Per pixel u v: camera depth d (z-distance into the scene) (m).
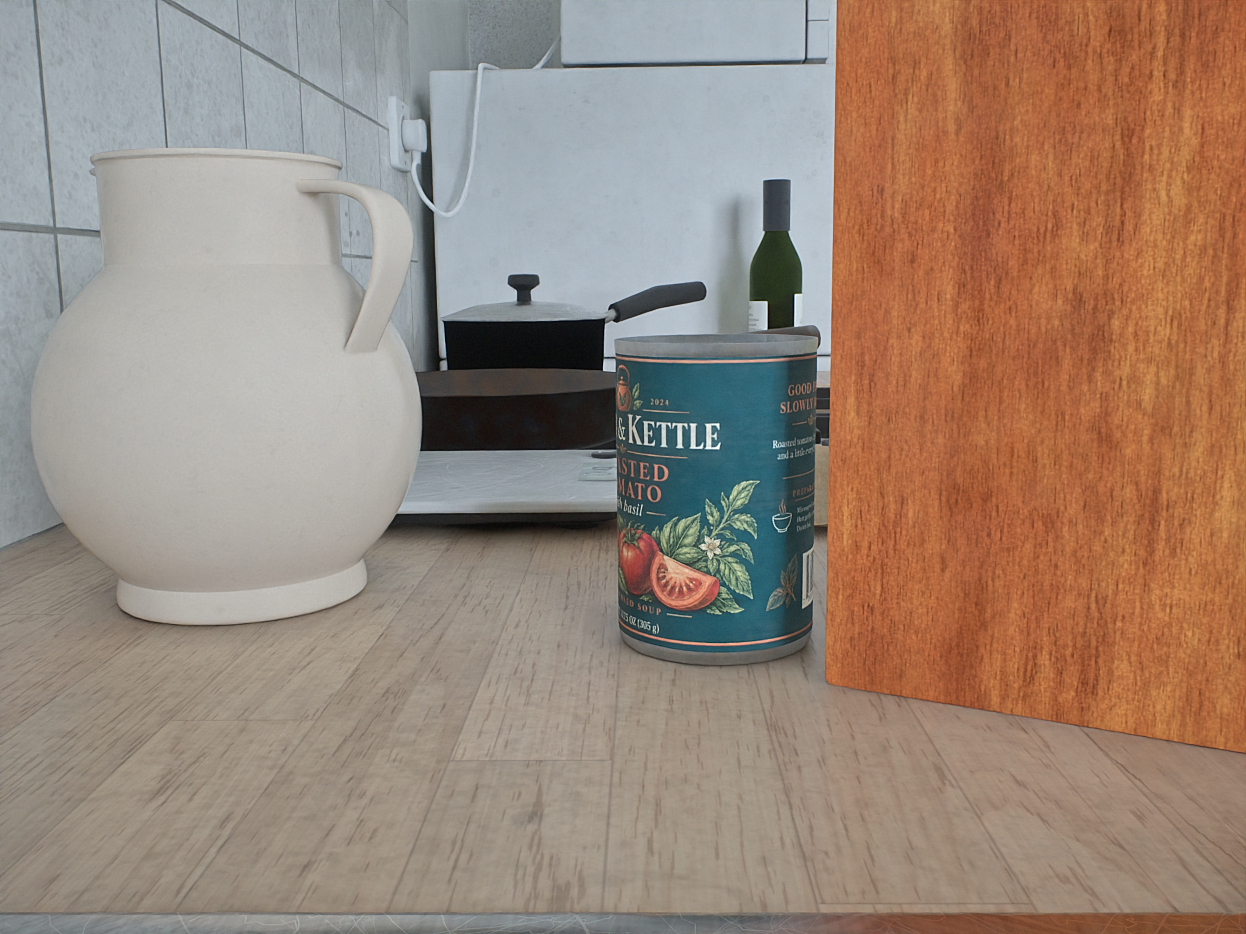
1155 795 0.271
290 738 0.312
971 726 0.314
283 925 0.213
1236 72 0.273
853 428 0.332
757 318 1.398
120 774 0.290
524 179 1.516
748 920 0.213
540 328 1.096
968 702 0.327
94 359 0.385
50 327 0.583
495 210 1.523
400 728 0.318
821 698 0.337
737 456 0.354
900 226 0.317
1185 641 0.297
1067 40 0.290
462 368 1.125
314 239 0.420
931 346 0.318
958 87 0.304
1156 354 0.290
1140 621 0.302
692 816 0.263
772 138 1.501
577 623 0.413
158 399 0.378
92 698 0.344
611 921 0.213
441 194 1.521
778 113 1.496
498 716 0.326
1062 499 0.307
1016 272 0.304
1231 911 0.221
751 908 0.225
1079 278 0.297
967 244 0.309
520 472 0.633
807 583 0.378
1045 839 0.251
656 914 0.216
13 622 0.423
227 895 0.232
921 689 0.333
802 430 0.365
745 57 1.528
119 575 0.425
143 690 0.350
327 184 0.403
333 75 1.120
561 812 0.266
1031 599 0.314
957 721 0.318
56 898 0.231
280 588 0.420
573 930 0.211
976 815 0.262
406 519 0.565
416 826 0.260
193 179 0.393
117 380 0.380
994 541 0.317
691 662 0.367
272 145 0.934
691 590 0.362
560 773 0.287
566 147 1.508
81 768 0.294
